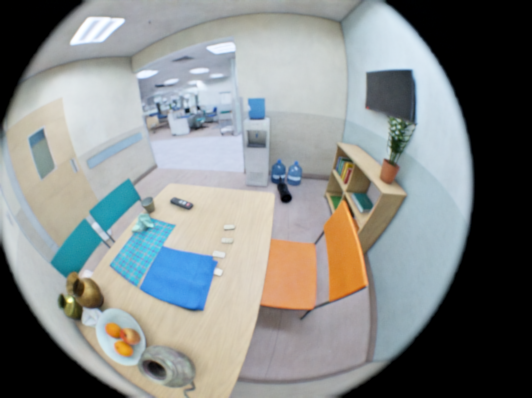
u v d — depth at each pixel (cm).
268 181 229.9
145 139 269.8
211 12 93.1
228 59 331.8
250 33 123.1
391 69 36.9
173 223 69.9
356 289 28.1
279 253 80.7
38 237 53.1
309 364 32.2
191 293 39.5
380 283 56.7
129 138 224.0
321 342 46.4
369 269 79.2
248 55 145.3
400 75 30.6
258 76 161.1
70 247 44.1
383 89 58.0
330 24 77.2
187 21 106.5
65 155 99.5
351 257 39.1
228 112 450.0
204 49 219.1
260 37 124.4
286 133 197.9
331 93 144.0
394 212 64.2
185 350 21.7
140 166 267.3
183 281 42.8
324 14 64.3
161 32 117.9
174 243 59.3
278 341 57.1
